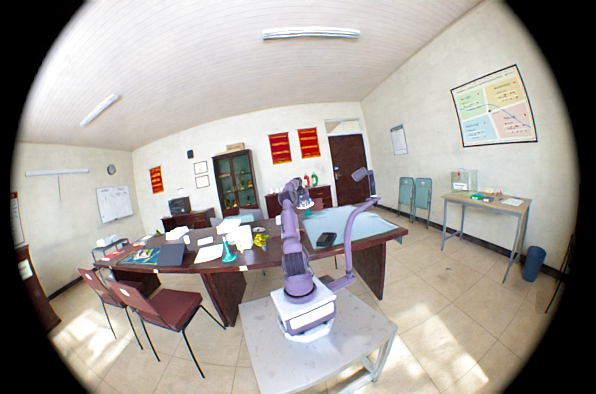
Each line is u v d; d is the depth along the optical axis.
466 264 1.186
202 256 1.104
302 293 0.538
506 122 0.732
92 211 2.112
